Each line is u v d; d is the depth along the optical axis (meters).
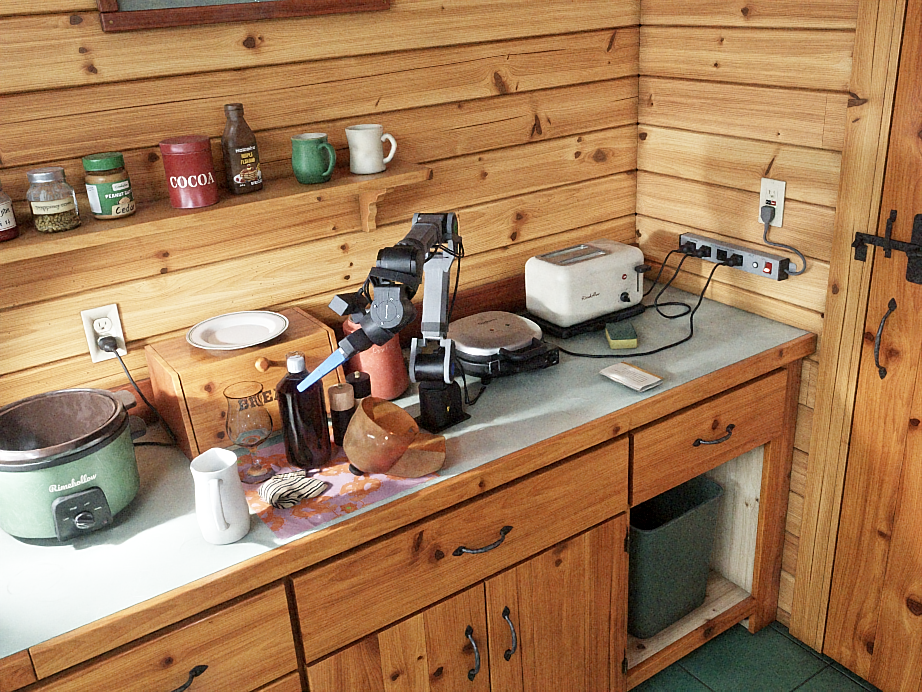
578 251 2.260
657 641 2.312
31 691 1.297
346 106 1.972
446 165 2.166
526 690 1.952
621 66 2.389
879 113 1.869
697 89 2.278
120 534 1.529
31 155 1.645
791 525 2.402
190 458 1.738
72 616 1.335
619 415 1.835
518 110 2.240
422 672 1.748
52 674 1.327
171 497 1.631
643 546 2.179
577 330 2.207
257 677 1.521
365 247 2.106
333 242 2.054
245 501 1.493
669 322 2.286
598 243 2.319
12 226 1.557
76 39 1.630
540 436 1.768
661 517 2.522
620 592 2.043
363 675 1.660
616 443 1.878
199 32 1.749
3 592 1.397
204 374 1.720
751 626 2.491
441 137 2.135
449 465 1.683
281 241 1.979
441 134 2.133
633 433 1.908
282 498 1.590
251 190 1.808
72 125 1.669
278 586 1.491
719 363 2.040
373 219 2.058
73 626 1.313
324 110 1.945
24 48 1.587
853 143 1.936
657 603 2.283
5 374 1.739
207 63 1.775
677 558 2.268
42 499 1.458
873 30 1.833
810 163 2.061
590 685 2.084
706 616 2.390
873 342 2.024
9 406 1.595
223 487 1.448
